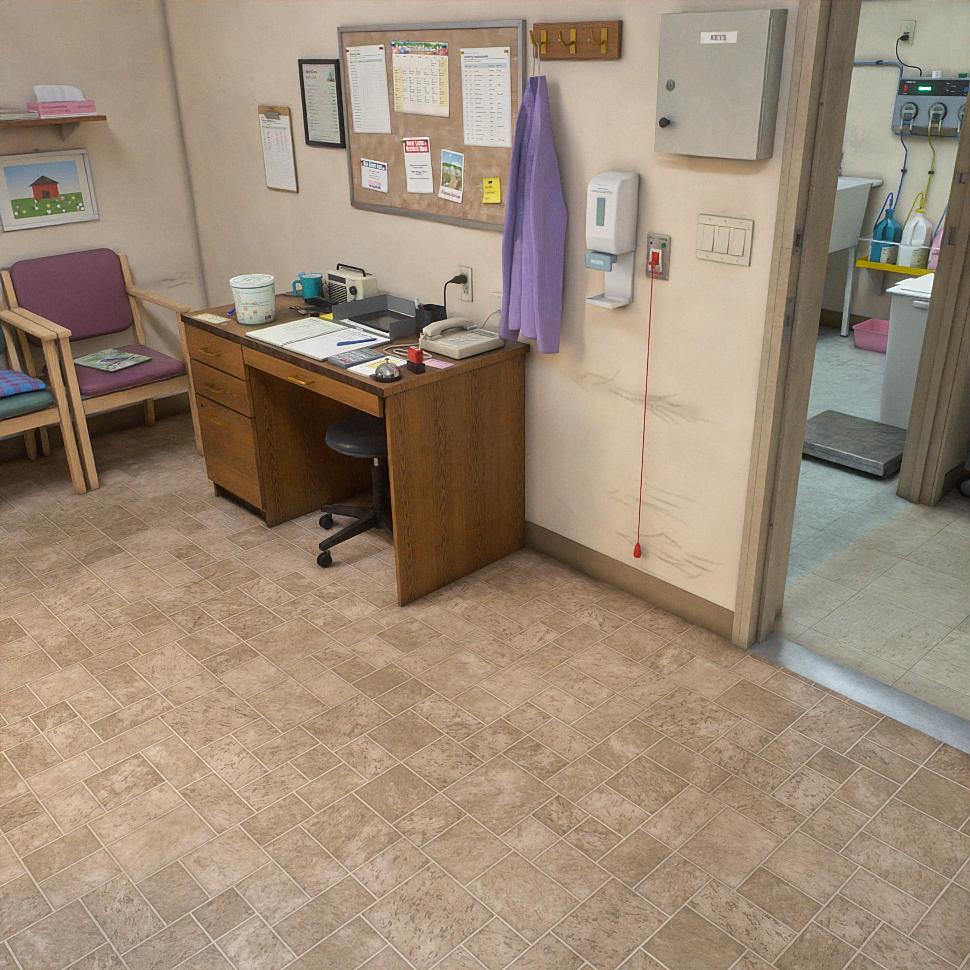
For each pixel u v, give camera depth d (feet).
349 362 9.738
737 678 8.997
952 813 7.411
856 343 18.155
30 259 13.328
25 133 13.001
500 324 10.050
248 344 10.790
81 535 11.910
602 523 10.394
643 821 7.393
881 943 6.377
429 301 11.399
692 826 7.337
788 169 7.603
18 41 12.631
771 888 6.796
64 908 6.775
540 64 9.132
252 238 13.893
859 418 14.200
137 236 14.437
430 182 10.701
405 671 9.204
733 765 7.935
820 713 8.515
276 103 12.451
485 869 7.000
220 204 14.262
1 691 9.065
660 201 8.611
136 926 6.622
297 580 10.802
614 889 6.814
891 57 17.173
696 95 7.764
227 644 9.684
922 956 6.284
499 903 6.725
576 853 7.119
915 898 6.699
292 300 12.331
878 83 17.463
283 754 8.173
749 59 7.349
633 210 8.761
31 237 13.432
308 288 12.046
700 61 7.650
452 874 6.965
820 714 8.503
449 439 9.995
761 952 6.330
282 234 13.284
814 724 8.382
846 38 7.419
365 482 12.832
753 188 7.914
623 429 9.759
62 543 11.729
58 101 12.730
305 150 12.299
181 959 6.376
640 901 6.716
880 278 18.361
